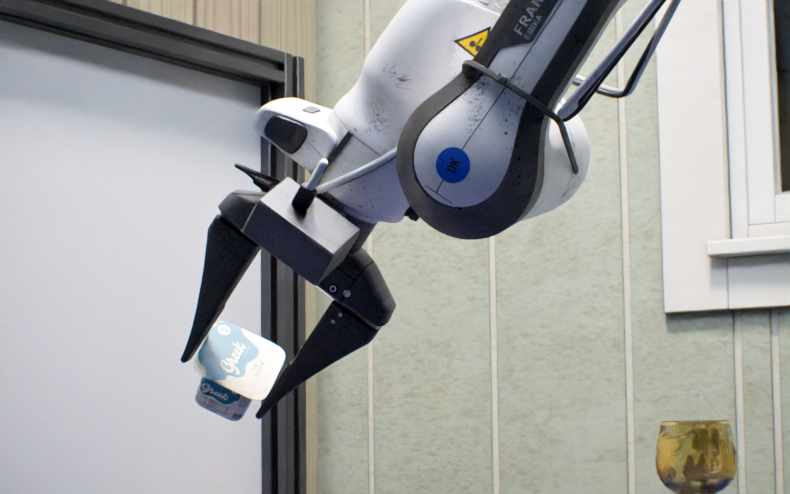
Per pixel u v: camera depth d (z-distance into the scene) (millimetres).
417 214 1149
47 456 1752
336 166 1228
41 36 1790
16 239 1739
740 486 2152
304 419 2055
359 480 2447
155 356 1902
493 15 1189
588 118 2310
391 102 1208
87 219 1828
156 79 1938
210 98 2016
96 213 1840
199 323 1318
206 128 2006
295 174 2085
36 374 1748
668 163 2227
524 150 1100
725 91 2214
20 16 1729
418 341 2417
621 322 2256
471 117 1102
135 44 1860
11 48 1753
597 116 2303
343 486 2460
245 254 1294
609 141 2290
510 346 2339
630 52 2286
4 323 1717
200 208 1986
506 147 1098
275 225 1177
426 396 2402
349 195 1229
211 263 1303
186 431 1935
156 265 1915
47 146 1786
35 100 1776
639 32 1103
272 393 1314
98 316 1831
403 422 2417
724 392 2171
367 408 2454
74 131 1822
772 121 2187
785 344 2134
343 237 1188
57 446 1765
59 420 1770
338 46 2539
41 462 1744
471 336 2373
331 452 2477
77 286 1808
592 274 2285
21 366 1732
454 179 1103
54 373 1770
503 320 2349
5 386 1711
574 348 2288
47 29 1785
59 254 1789
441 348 2396
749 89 2202
